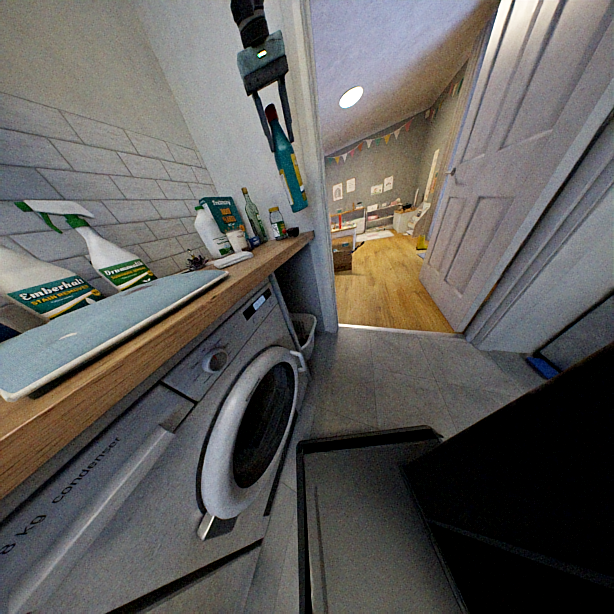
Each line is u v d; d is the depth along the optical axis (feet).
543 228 1.825
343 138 11.138
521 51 2.029
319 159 2.024
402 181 12.106
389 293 5.051
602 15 1.328
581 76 1.462
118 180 1.663
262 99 1.837
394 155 11.400
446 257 3.620
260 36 0.896
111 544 0.599
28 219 1.216
